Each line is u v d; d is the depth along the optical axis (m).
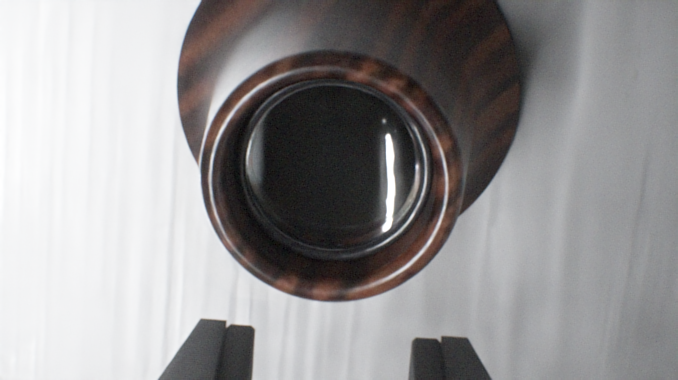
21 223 0.197
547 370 0.199
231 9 0.181
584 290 0.195
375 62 0.157
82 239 0.197
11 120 0.192
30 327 0.201
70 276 0.199
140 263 0.197
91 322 0.200
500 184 0.191
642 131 0.188
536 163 0.190
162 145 0.192
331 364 0.201
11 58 0.189
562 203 0.192
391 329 0.198
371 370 0.200
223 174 0.161
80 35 0.188
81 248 0.197
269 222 0.167
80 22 0.188
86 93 0.190
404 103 0.157
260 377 0.202
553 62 0.186
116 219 0.196
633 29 0.184
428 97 0.158
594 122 0.188
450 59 0.172
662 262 0.193
